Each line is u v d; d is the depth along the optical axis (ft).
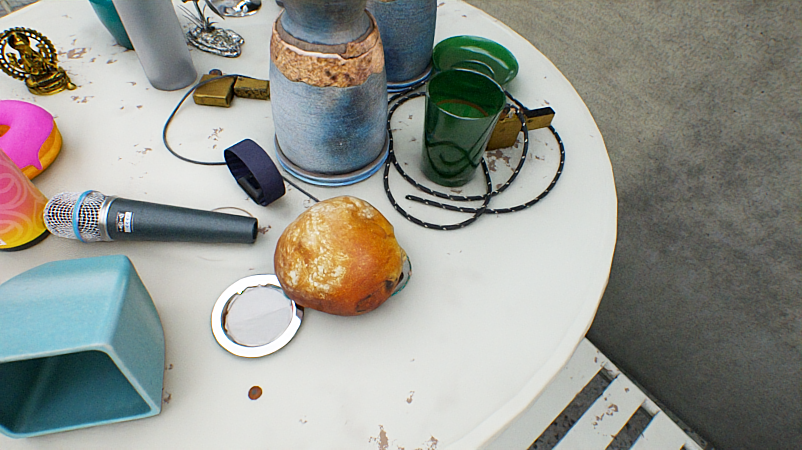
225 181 1.353
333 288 1.004
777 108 1.907
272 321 1.095
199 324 1.073
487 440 0.974
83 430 0.913
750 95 1.955
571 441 1.839
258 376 1.012
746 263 2.367
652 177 2.511
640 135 2.432
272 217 1.288
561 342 1.126
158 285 1.124
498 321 1.154
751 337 2.577
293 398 0.990
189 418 0.945
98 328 0.760
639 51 2.205
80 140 1.398
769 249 2.241
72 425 0.890
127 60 1.666
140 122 1.472
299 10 1.002
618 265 3.044
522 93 1.779
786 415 2.678
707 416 3.169
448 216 1.353
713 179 2.265
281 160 1.372
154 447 0.906
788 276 2.241
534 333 1.143
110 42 1.723
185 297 1.111
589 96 2.537
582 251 1.321
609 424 1.896
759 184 2.117
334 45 1.060
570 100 1.782
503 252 1.291
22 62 1.441
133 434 0.917
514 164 1.522
